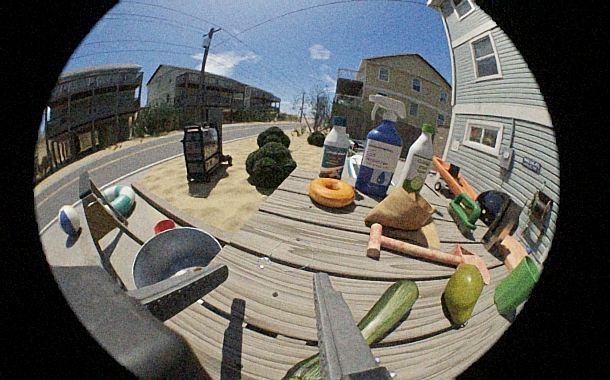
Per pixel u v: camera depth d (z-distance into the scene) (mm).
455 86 2010
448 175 2139
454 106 2325
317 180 327
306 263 167
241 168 2571
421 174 317
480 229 199
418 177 323
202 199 1536
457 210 241
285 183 378
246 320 89
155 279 493
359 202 322
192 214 1266
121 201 861
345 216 269
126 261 515
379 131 302
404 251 172
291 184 376
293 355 59
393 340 59
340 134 337
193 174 1811
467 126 1948
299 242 201
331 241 207
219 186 1875
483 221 226
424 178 322
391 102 267
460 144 2340
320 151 4590
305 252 184
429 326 56
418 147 298
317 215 266
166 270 634
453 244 176
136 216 981
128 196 991
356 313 101
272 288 129
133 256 592
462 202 303
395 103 264
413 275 136
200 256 847
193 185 1803
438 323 54
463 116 2043
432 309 77
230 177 2176
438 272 128
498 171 1045
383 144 301
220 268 96
